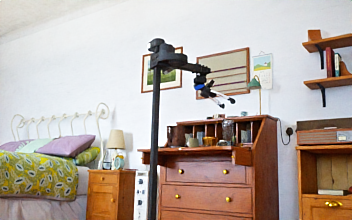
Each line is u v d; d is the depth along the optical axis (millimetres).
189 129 3288
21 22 5048
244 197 2474
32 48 5126
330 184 2584
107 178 3364
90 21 4479
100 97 4157
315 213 2254
